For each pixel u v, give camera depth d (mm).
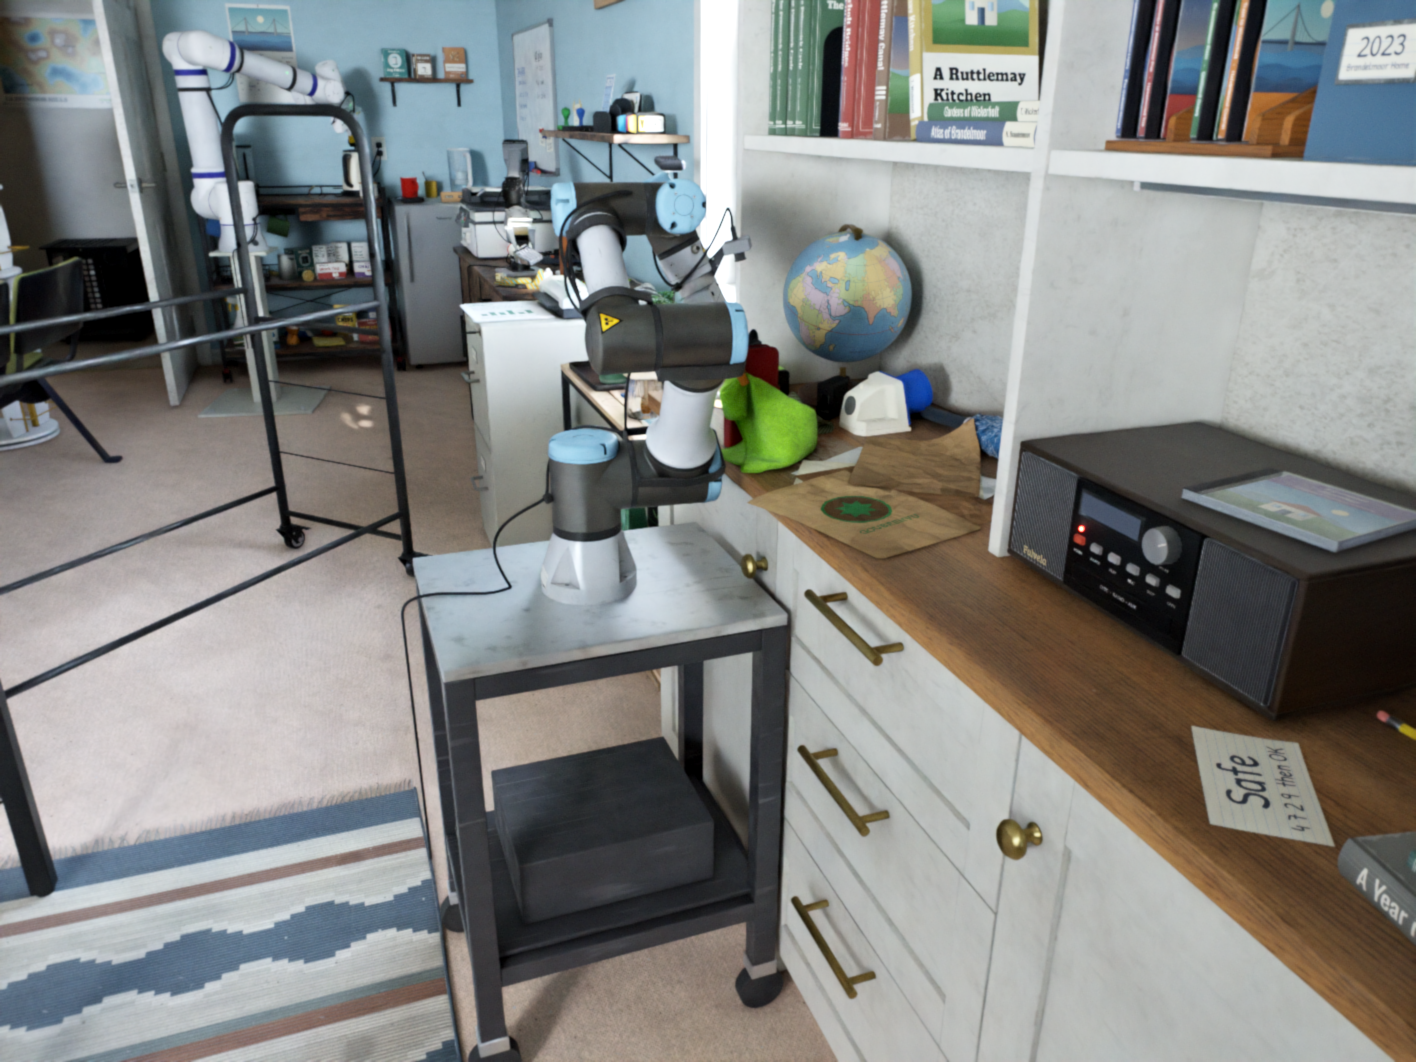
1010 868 921
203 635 2661
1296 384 1075
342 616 2767
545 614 1309
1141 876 757
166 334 4603
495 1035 1391
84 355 5716
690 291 1373
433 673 1511
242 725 2271
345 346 5313
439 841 1913
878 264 1608
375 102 5351
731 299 2593
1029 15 1306
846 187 1769
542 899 1408
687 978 1613
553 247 3965
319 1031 1508
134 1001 1557
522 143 3478
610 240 1199
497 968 1352
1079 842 822
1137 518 920
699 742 1725
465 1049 1487
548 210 3932
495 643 1237
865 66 1386
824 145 1416
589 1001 1569
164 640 2634
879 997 1222
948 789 1024
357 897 1767
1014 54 1308
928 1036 1113
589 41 3684
